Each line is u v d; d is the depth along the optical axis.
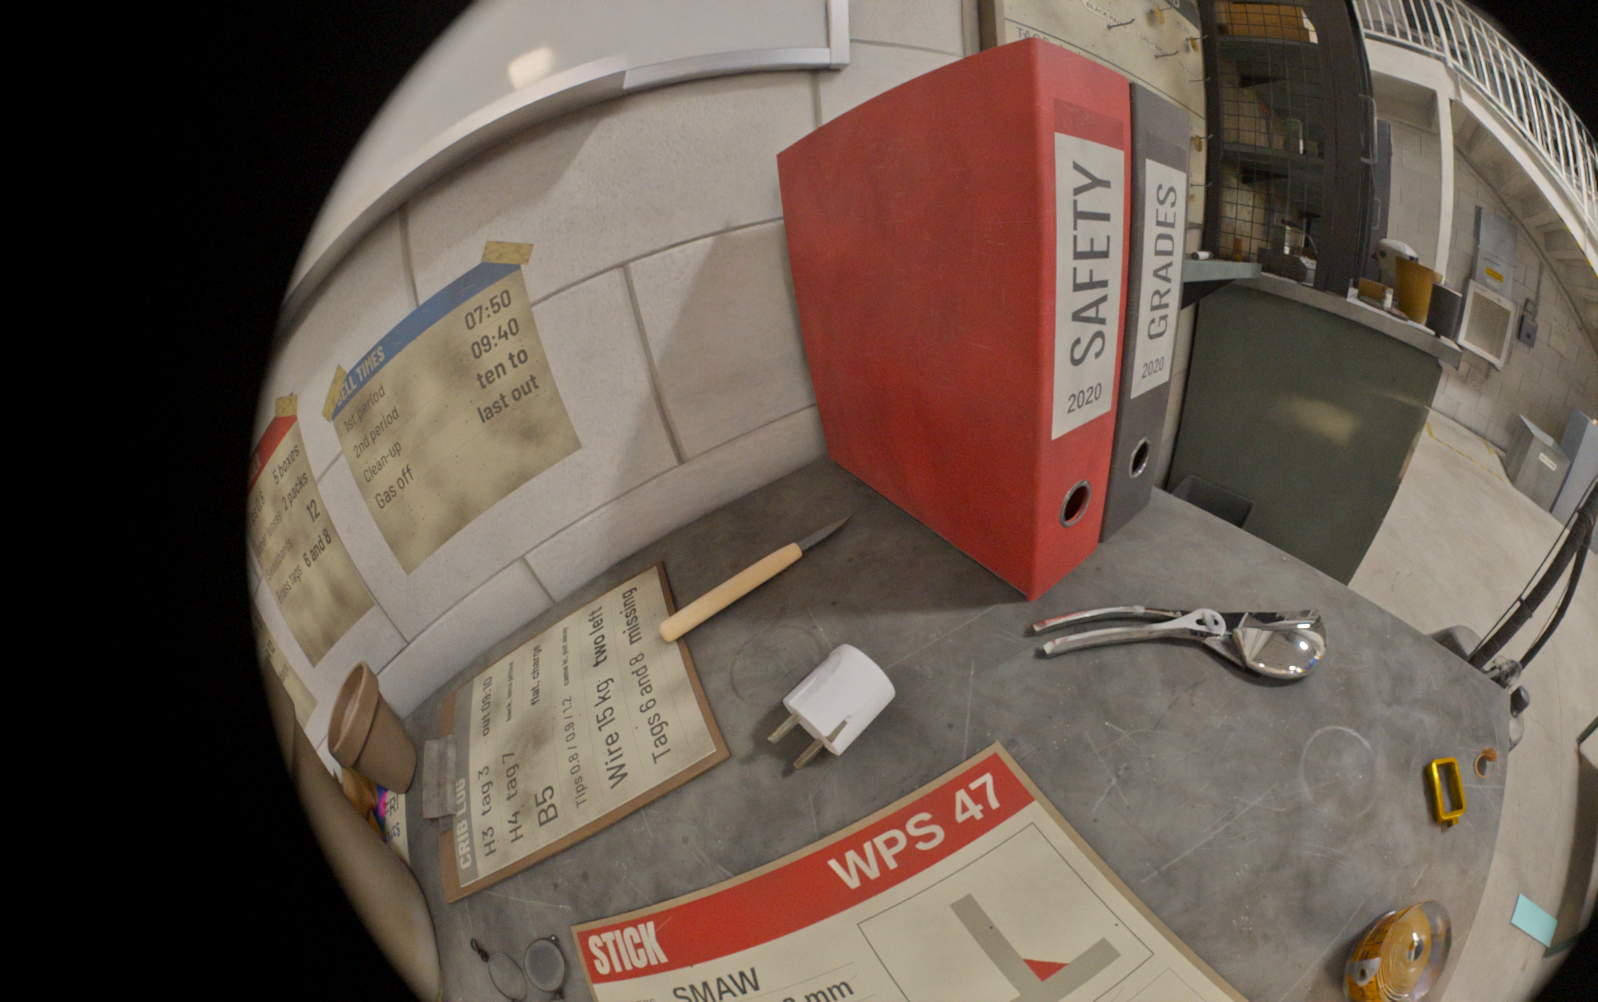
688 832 0.174
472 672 0.228
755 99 0.244
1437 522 1.451
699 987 0.104
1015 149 0.145
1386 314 0.641
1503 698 0.164
